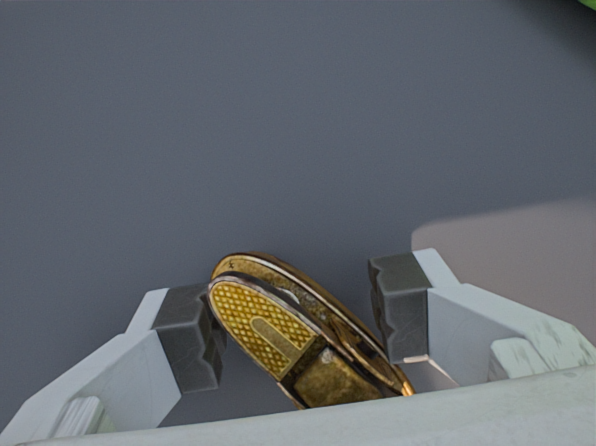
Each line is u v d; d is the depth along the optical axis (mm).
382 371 76
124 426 73
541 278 110
